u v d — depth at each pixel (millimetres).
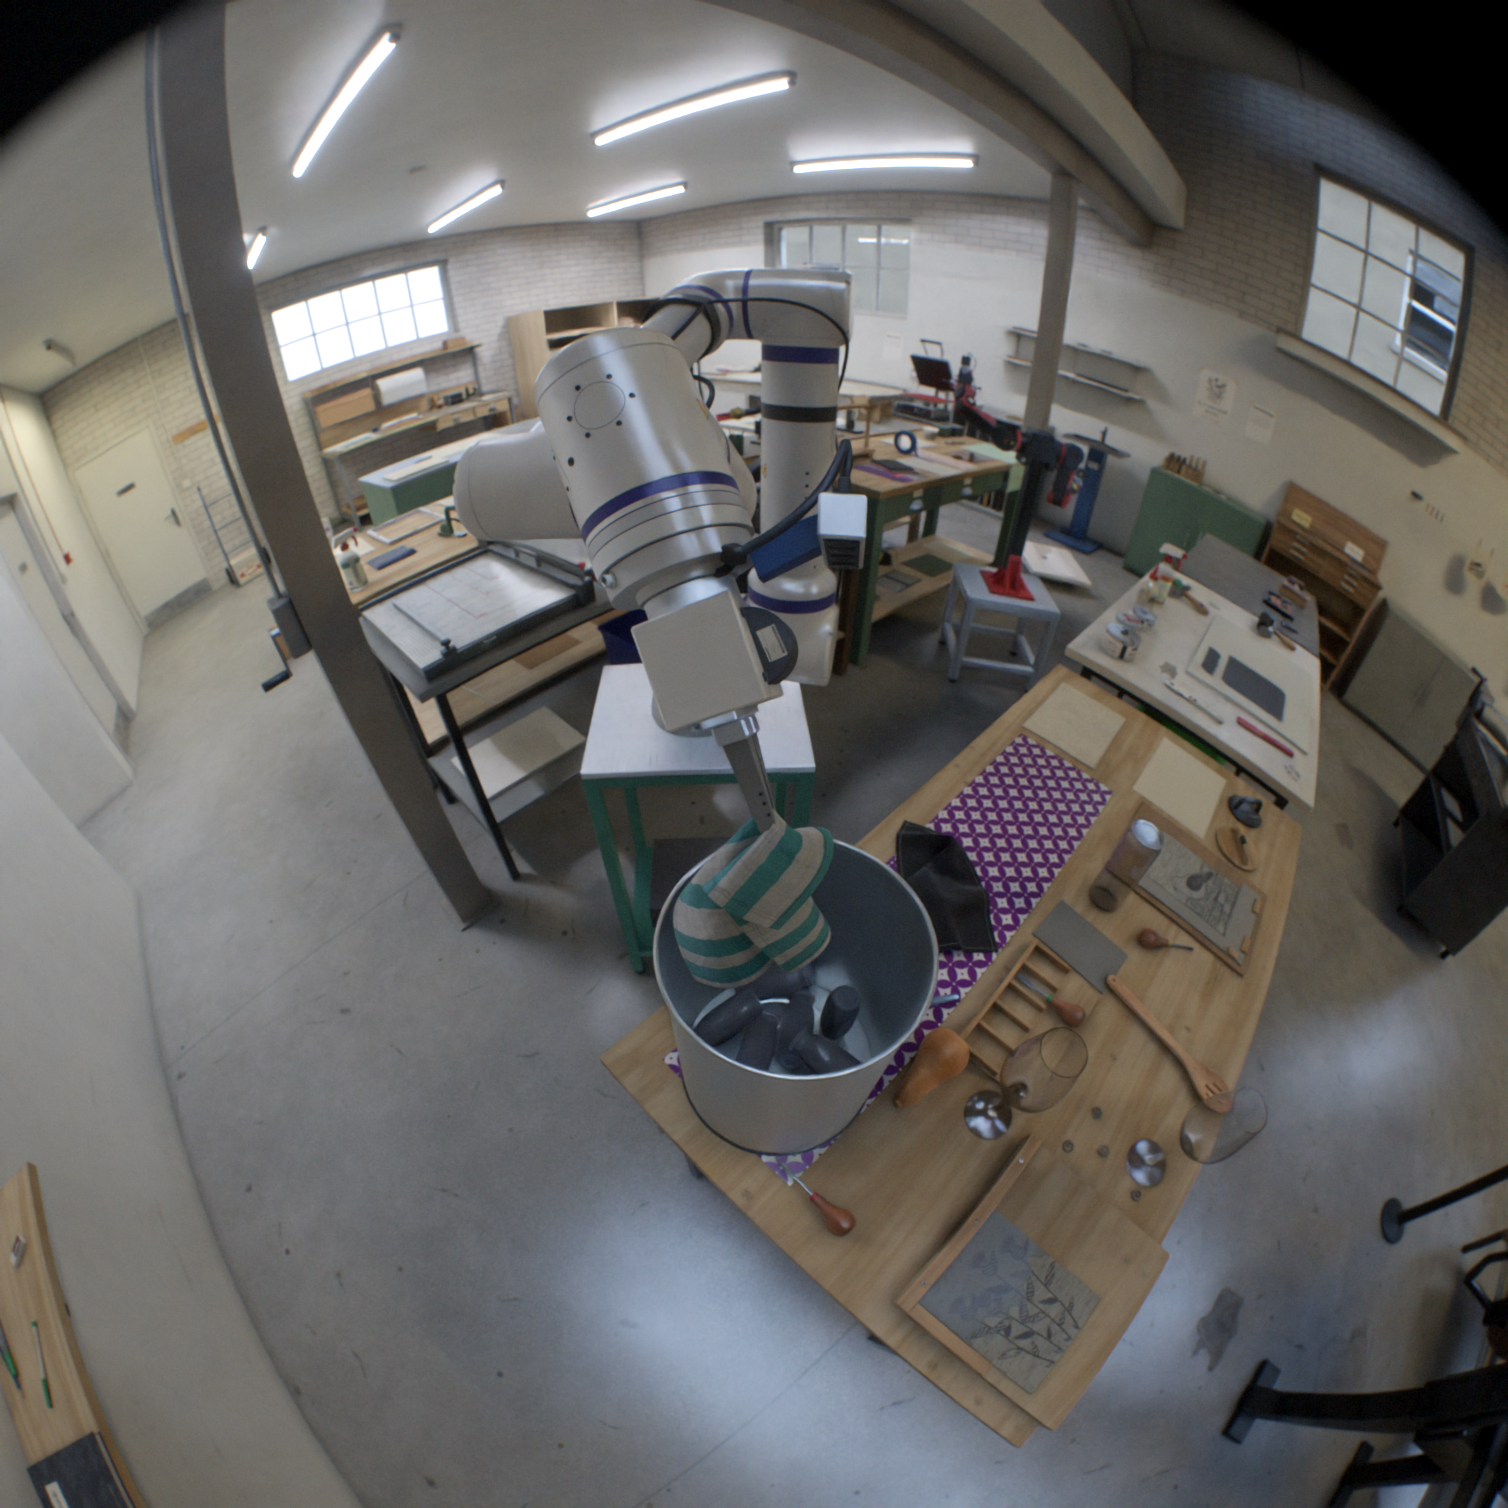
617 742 1239
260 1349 1072
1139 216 1672
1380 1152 1170
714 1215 1403
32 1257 436
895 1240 637
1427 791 1842
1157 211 1551
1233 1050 729
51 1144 823
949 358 3920
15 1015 912
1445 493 1395
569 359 264
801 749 1205
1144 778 1101
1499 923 1605
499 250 4057
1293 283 1351
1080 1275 567
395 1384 1092
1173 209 1454
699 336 562
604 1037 1716
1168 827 1008
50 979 1159
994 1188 645
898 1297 584
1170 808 1047
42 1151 776
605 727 1272
